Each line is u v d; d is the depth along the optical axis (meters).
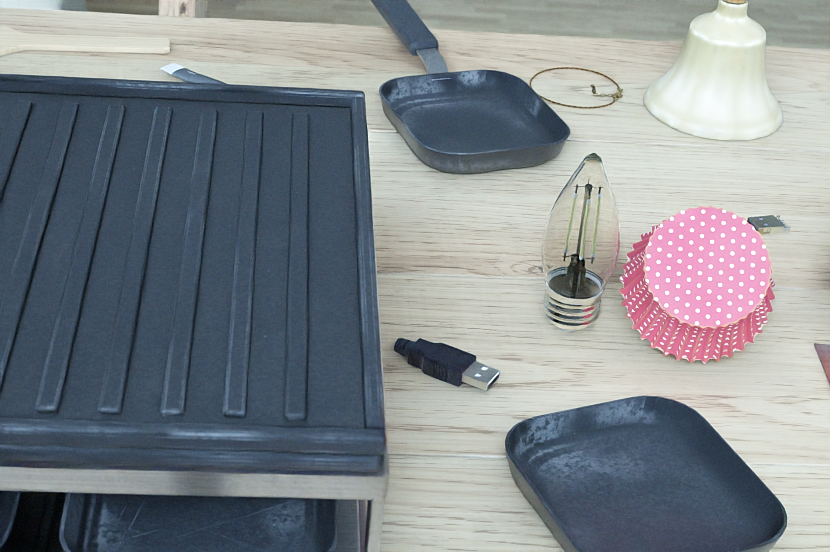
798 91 0.992
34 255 0.548
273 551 0.540
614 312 0.761
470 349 0.725
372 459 0.474
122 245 0.563
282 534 0.547
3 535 0.530
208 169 0.609
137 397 0.489
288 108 0.664
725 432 0.687
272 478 0.478
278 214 0.589
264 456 0.471
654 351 0.735
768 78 1.006
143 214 0.576
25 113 0.636
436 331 0.735
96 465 0.472
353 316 0.536
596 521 0.627
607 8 3.044
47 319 0.520
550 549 0.614
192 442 0.466
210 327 0.524
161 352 0.510
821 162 0.912
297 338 0.517
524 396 0.698
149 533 0.542
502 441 0.669
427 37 0.953
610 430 0.673
